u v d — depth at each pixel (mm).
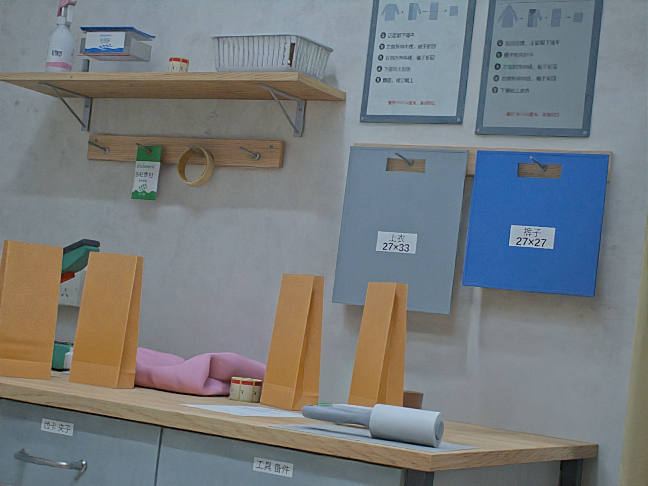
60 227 3158
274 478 1955
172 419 2038
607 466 2410
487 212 2548
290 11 2886
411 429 1910
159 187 3017
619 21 2496
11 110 3285
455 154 2599
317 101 2823
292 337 2404
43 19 3264
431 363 2616
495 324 2555
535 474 2296
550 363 2489
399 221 2644
